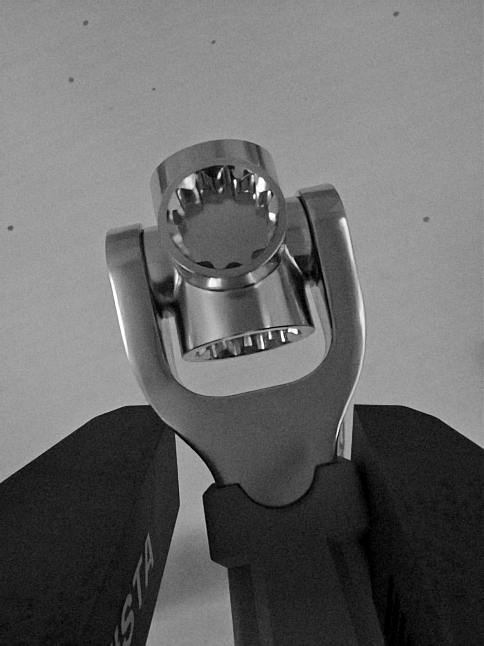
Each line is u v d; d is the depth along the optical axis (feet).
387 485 0.235
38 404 0.860
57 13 0.899
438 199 0.826
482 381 0.803
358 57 0.850
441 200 0.825
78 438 0.285
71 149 0.882
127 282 0.294
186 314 0.293
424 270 0.821
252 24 0.869
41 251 0.876
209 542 0.271
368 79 0.847
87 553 0.196
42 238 0.877
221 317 0.278
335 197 0.301
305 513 0.270
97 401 0.852
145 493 0.246
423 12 0.846
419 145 0.833
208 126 0.865
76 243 0.871
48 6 0.902
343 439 0.814
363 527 0.268
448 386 0.807
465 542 0.198
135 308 0.295
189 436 0.293
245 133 0.859
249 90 0.862
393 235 0.828
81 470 0.253
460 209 0.822
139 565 0.229
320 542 0.266
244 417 0.295
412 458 0.257
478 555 0.191
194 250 0.283
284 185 0.848
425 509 0.217
